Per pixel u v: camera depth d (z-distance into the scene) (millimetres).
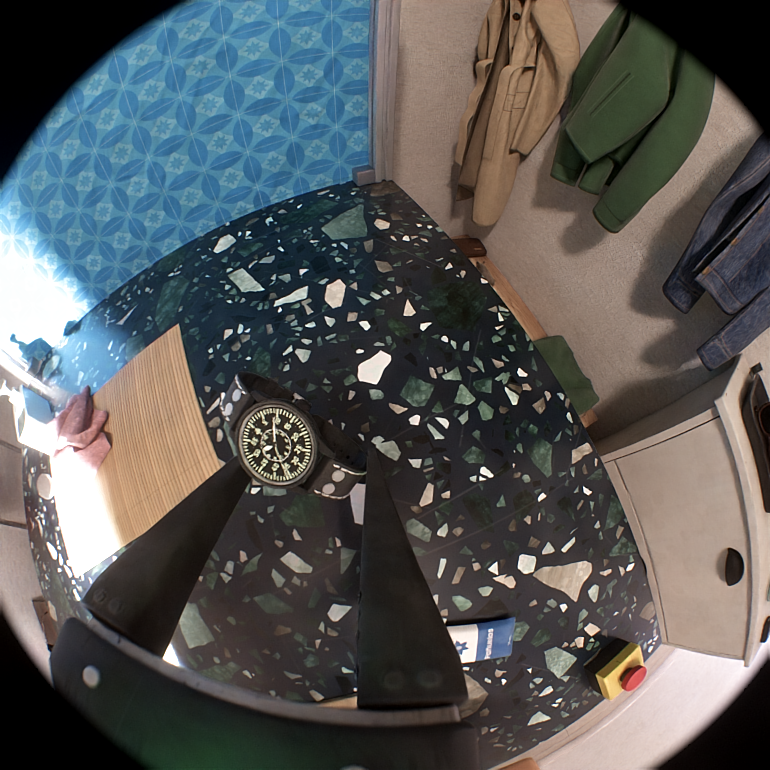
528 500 324
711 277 260
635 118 212
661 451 413
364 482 326
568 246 698
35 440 232
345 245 458
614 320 658
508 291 1007
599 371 785
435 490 326
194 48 114
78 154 131
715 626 209
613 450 562
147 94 141
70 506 259
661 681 594
